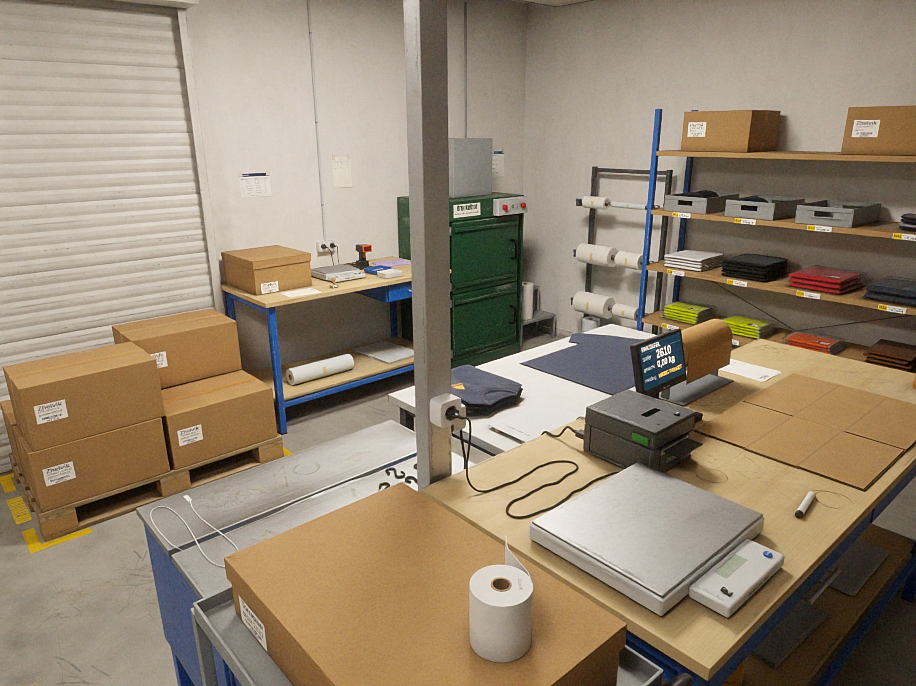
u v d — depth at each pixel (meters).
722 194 4.463
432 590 1.176
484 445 2.174
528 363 2.868
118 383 3.054
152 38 3.650
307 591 1.176
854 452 1.846
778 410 2.123
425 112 1.439
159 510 1.856
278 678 1.157
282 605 1.142
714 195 4.369
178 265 3.999
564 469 1.780
